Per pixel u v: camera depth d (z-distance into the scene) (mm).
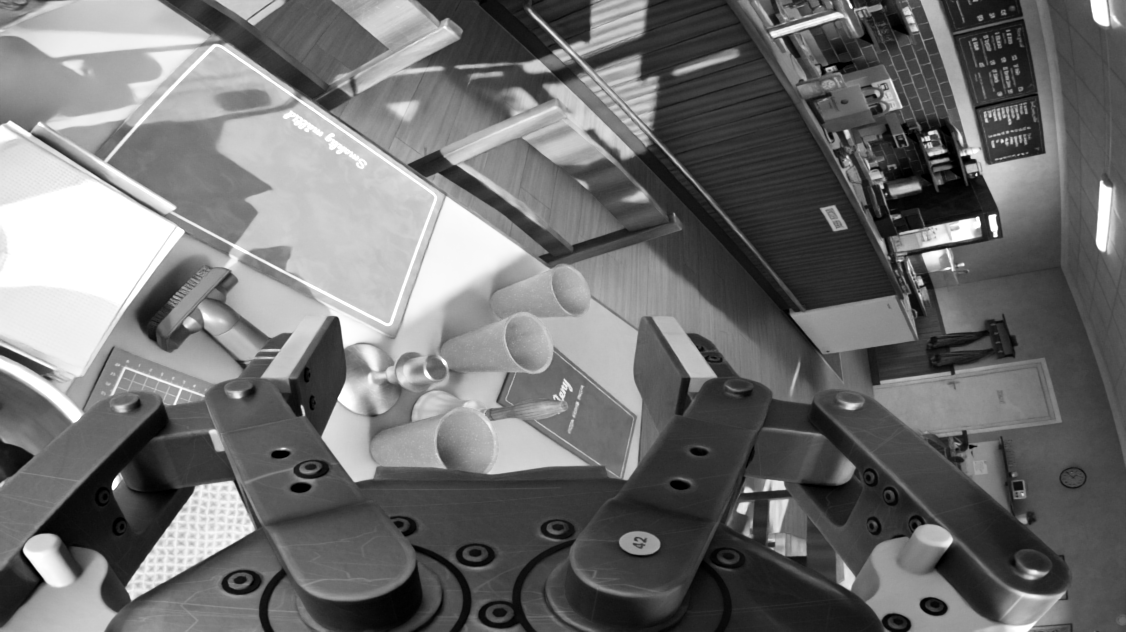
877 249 3931
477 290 834
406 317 721
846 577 2046
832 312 4948
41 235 377
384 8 692
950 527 75
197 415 105
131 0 504
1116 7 2704
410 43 734
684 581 59
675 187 3669
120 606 71
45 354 366
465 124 2222
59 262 385
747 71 2721
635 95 2945
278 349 133
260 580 65
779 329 4843
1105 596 5248
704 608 64
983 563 68
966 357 7421
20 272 361
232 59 590
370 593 56
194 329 470
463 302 806
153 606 59
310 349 126
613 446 994
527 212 1132
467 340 722
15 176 366
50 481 77
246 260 564
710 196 3566
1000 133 5346
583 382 972
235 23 704
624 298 2852
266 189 598
